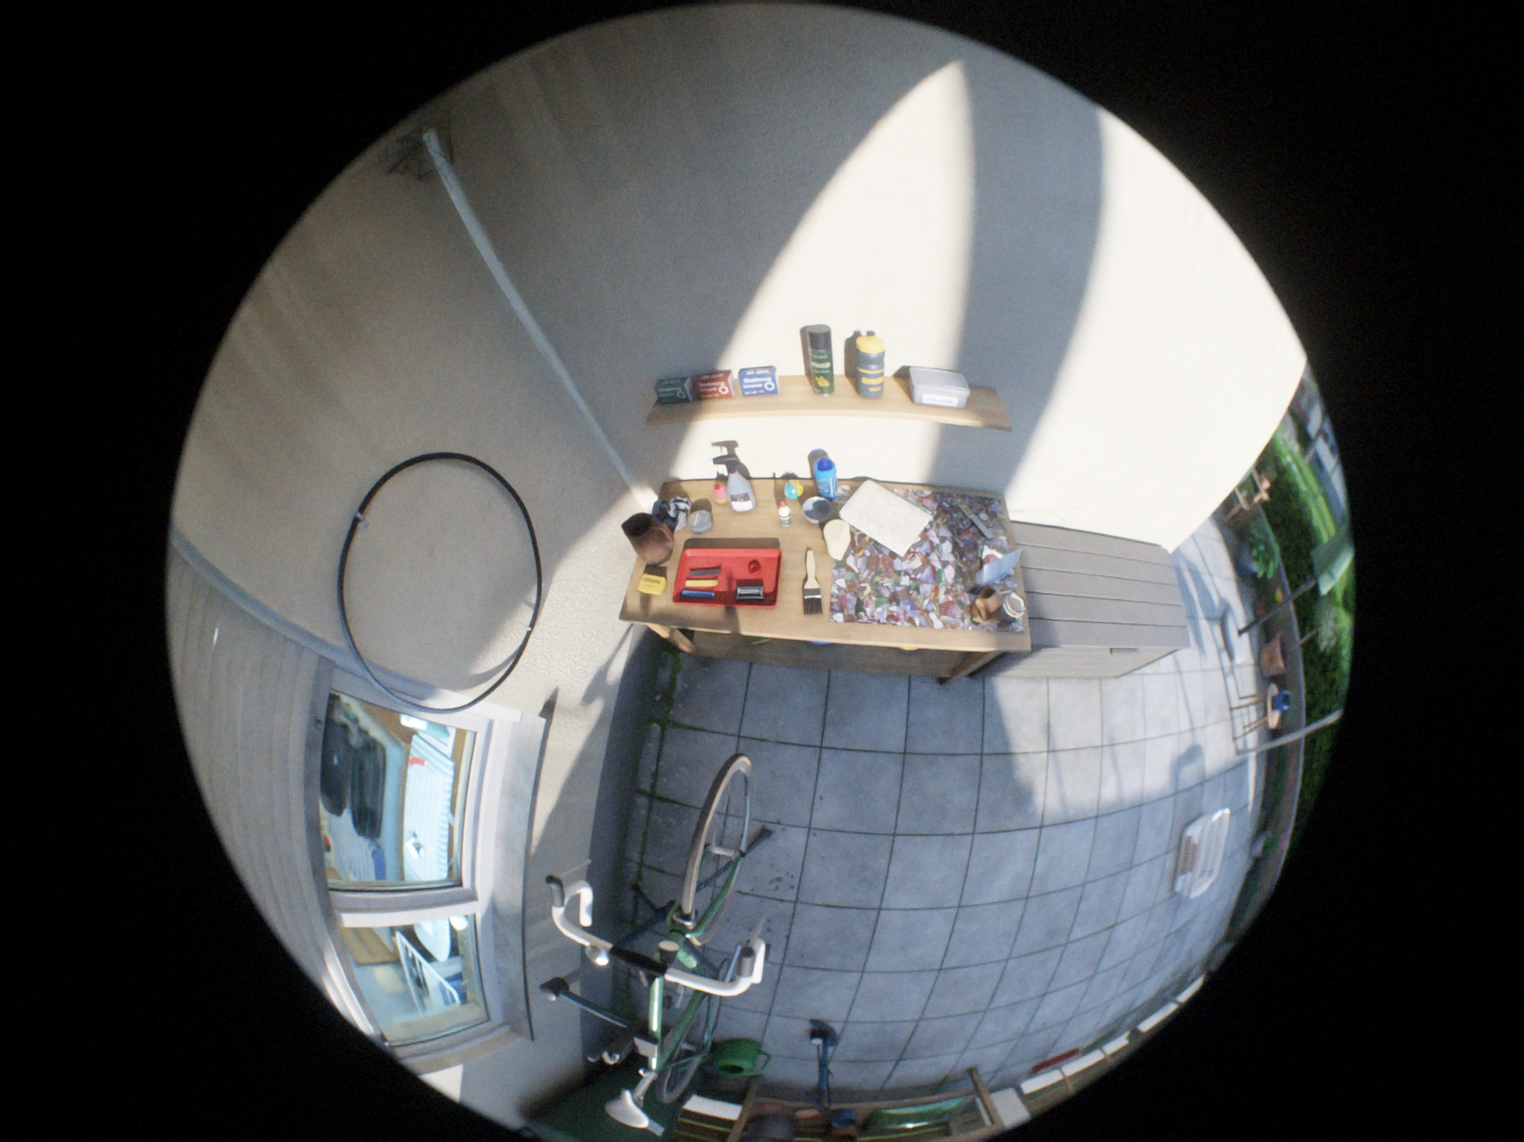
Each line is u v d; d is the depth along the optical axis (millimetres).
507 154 228
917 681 1667
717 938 1256
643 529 1224
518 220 439
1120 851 953
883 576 1094
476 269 514
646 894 1402
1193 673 1190
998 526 1092
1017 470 1050
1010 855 1183
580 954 988
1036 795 1282
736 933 1261
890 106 187
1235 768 710
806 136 303
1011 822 1260
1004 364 719
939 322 677
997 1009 700
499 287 621
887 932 1148
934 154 276
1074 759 1296
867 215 468
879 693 1680
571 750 1210
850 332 771
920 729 1567
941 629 993
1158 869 752
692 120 267
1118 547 1114
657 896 1393
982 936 1008
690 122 272
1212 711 1015
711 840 1503
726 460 1078
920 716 1593
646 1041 357
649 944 1259
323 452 312
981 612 945
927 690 1638
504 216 412
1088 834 1086
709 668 1886
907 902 1205
